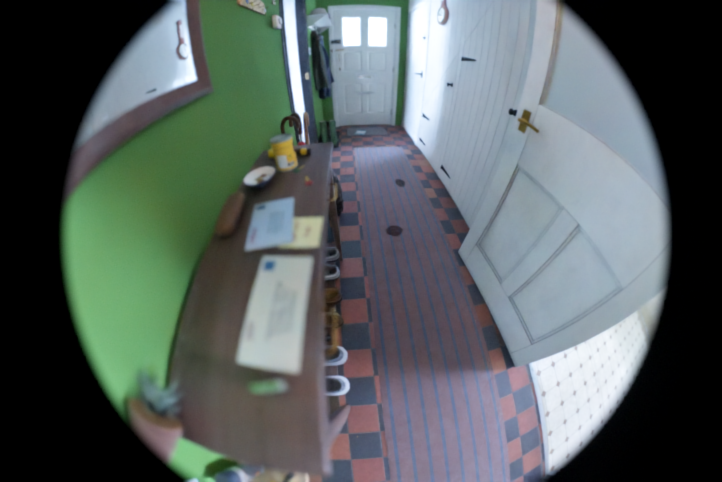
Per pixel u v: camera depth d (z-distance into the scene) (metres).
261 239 0.423
